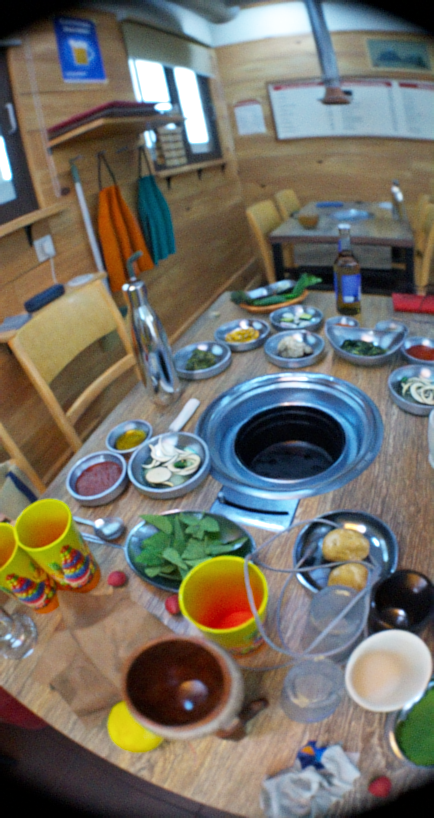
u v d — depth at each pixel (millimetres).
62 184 1249
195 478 583
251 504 554
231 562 356
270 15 1674
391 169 2253
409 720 249
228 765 264
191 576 346
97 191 1436
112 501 604
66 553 413
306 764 241
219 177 2439
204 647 233
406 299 971
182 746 288
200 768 263
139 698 211
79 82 1125
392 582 355
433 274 2631
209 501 575
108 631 369
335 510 489
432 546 434
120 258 1523
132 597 459
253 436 783
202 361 863
